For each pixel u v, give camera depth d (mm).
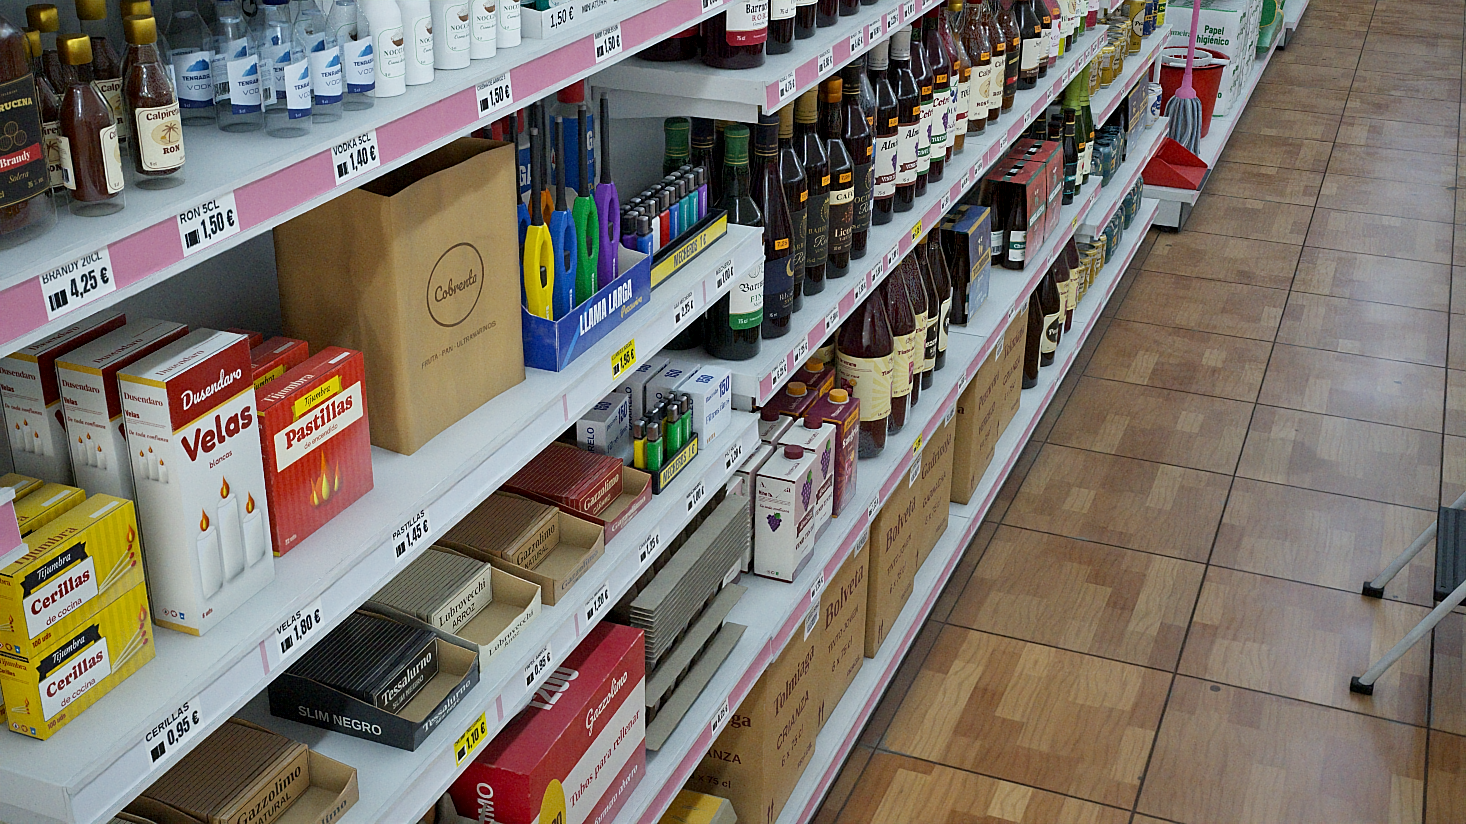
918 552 3232
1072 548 3640
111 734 1104
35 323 958
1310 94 7330
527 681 1653
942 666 3215
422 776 1480
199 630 1208
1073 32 3928
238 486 1222
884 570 2939
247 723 1459
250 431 1224
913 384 2948
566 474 1899
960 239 3292
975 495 3554
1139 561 3592
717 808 2367
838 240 2457
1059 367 4184
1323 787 2891
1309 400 4368
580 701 1788
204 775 1393
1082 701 3116
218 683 1181
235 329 1412
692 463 2036
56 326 969
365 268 1433
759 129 2175
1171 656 3258
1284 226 5667
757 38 2036
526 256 1627
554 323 1633
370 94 1303
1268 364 4587
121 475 1182
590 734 1812
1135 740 3007
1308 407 4328
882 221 2707
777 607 2369
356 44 1245
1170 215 5566
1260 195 5981
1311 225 5681
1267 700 3126
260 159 1147
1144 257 5363
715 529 2103
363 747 1510
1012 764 2938
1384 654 3274
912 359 2843
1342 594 3479
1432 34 8494
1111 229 4831
